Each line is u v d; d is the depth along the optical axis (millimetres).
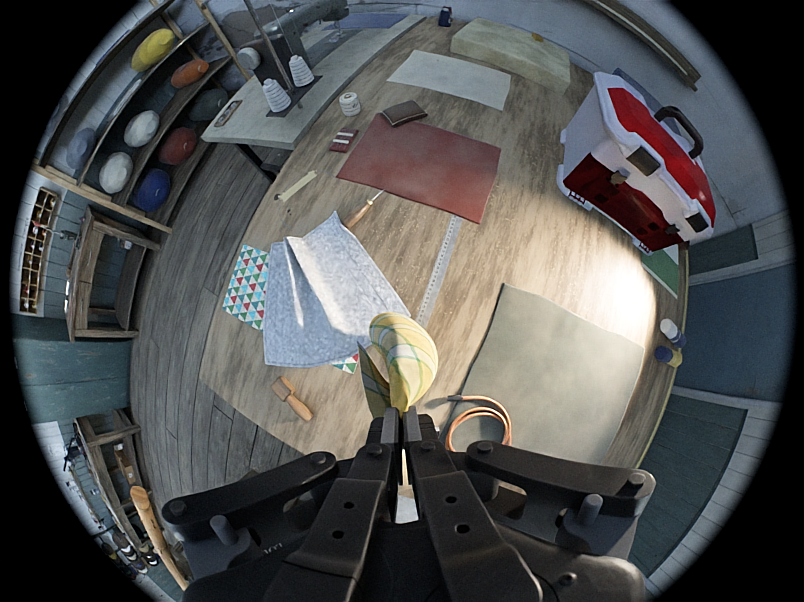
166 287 1352
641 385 431
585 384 446
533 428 441
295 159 540
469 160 519
